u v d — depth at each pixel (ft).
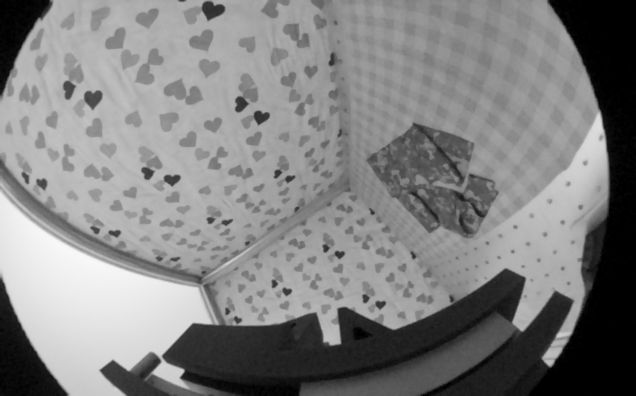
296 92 1.383
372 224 2.451
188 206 1.509
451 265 1.414
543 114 0.242
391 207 2.019
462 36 0.421
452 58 0.544
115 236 1.145
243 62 1.001
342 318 0.209
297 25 0.978
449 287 1.588
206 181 1.465
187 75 0.859
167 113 0.933
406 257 2.085
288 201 2.376
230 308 2.211
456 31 0.428
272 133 1.538
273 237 2.552
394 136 1.329
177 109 0.960
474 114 0.627
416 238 1.845
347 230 2.496
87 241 0.895
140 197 1.144
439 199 1.206
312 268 2.324
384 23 0.724
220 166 1.455
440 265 1.611
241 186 1.742
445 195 1.127
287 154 1.808
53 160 0.462
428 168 1.127
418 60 0.722
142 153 0.973
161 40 0.621
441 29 0.487
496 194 0.689
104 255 1.030
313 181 2.392
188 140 1.144
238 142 1.407
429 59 0.654
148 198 1.199
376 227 2.413
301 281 2.259
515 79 0.309
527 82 0.256
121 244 1.233
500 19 0.191
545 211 0.354
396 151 1.341
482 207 0.820
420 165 1.155
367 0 0.671
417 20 0.554
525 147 0.409
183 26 0.639
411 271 1.970
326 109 1.682
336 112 1.781
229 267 2.437
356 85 1.329
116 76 0.575
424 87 0.822
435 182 1.179
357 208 2.634
